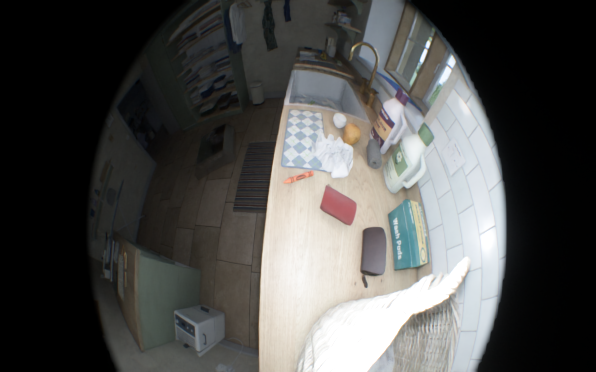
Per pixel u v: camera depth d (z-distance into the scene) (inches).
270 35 32.21
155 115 62.92
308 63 28.11
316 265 13.07
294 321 11.61
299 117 18.55
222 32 21.73
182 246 46.70
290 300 12.12
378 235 11.99
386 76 17.27
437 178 9.01
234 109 65.91
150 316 13.75
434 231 10.26
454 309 2.68
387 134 14.34
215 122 68.93
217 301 42.63
